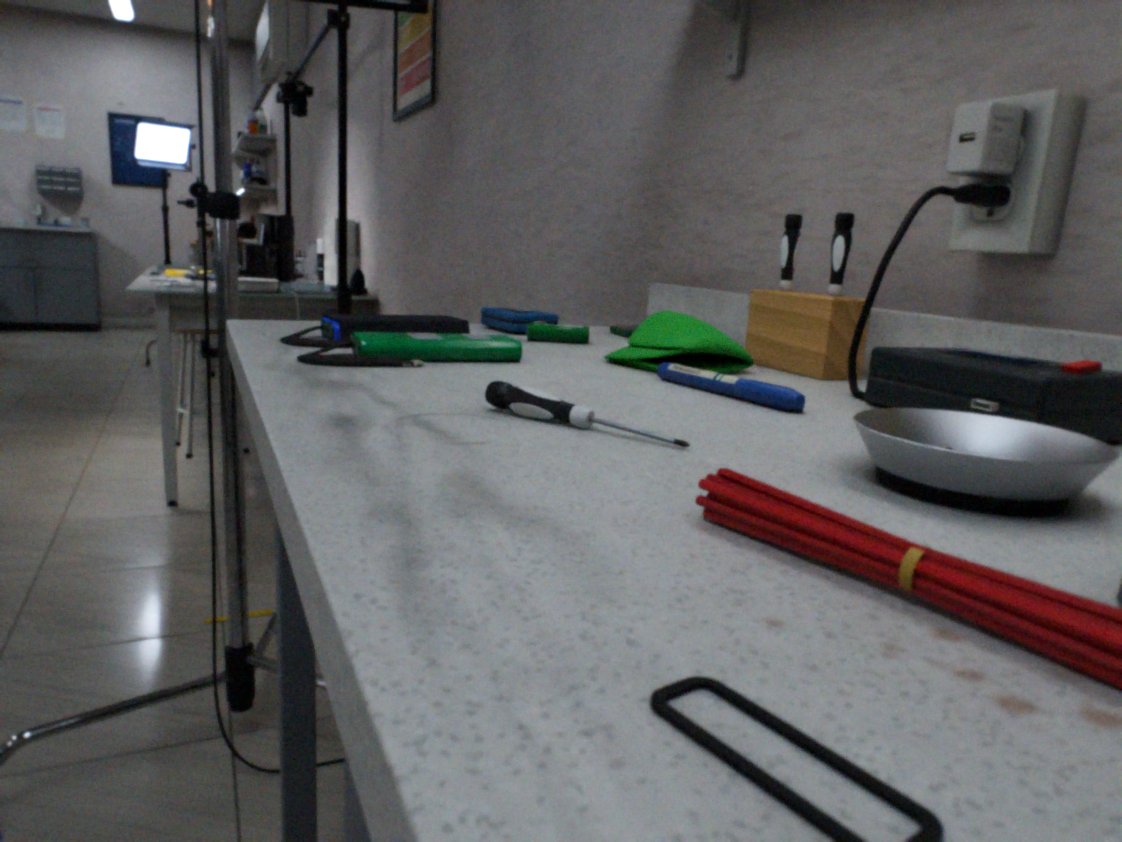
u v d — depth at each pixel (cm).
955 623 21.6
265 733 152.6
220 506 277.4
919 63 70.5
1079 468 30.3
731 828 13.3
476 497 30.0
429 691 16.8
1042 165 57.1
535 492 31.1
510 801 13.6
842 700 17.4
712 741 15.4
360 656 18.0
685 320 68.5
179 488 293.8
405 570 22.9
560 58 137.9
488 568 23.4
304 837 98.6
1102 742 16.4
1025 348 58.6
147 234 739.0
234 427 134.7
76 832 124.9
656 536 27.0
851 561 24.0
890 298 74.5
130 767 140.7
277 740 150.7
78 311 692.0
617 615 20.9
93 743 146.6
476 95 178.6
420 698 16.5
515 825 13.0
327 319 74.9
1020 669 19.3
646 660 18.6
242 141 616.1
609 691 17.2
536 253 150.9
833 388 62.9
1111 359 53.1
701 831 13.2
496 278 171.4
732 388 54.9
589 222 130.3
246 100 747.7
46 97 684.3
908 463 32.8
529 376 59.6
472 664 18.0
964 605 21.3
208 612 199.7
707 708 16.8
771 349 72.6
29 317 678.1
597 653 18.8
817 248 82.9
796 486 34.2
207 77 730.4
